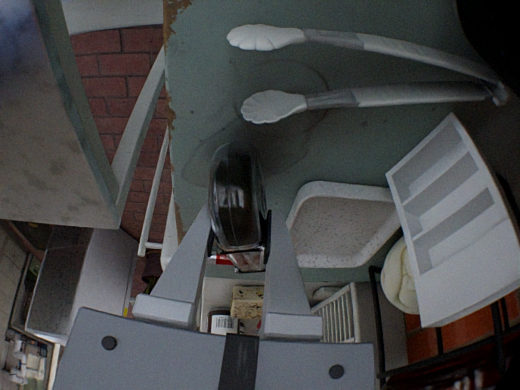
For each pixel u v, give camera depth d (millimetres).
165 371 98
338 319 431
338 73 153
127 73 1078
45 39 158
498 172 192
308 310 130
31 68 172
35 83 183
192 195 255
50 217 335
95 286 1661
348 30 130
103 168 294
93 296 1624
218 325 539
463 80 134
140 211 1854
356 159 207
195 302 139
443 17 106
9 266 2180
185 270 147
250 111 163
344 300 425
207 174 232
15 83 181
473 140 144
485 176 124
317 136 193
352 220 264
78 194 292
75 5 643
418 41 124
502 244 104
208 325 553
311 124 186
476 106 146
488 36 78
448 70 132
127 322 111
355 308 386
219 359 102
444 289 136
